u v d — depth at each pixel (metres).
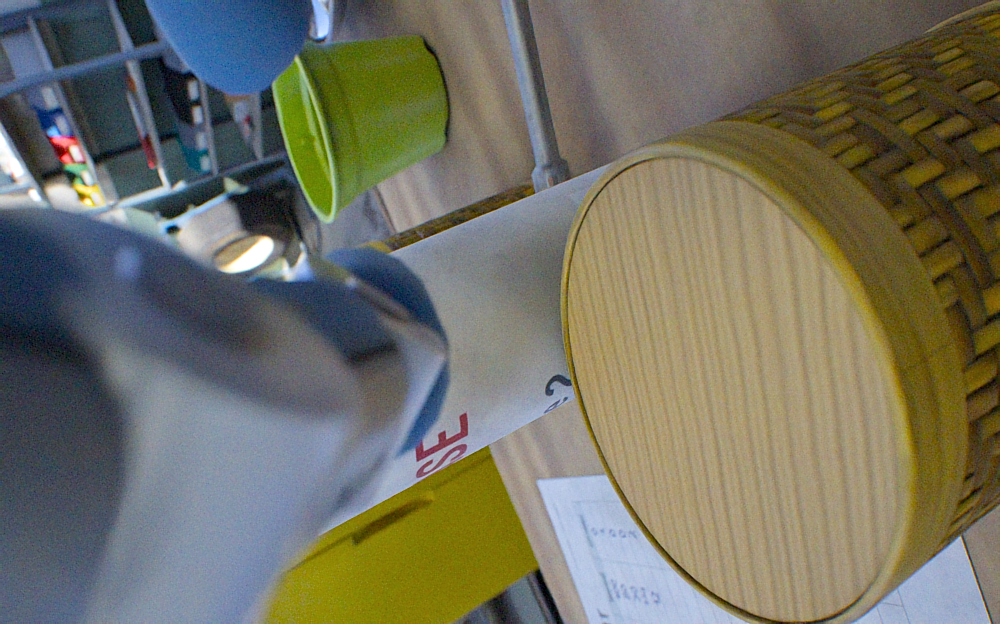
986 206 0.102
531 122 0.277
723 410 0.126
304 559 1.626
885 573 0.104
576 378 0.170
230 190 4.859
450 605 2.022
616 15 0.265
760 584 0.134
